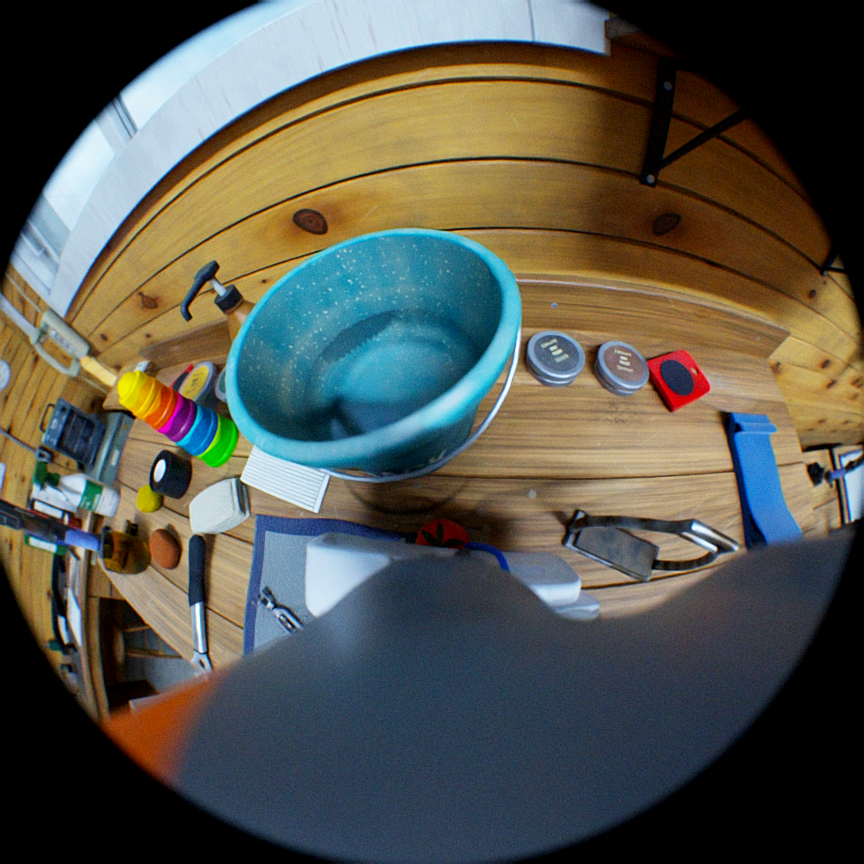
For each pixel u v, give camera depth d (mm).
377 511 300
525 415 322
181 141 121
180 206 209
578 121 134
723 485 223
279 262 327
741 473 210
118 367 610
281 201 241
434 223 272
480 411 335
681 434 268
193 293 201
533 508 272
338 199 245
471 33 70
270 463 328
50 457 575
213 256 299
